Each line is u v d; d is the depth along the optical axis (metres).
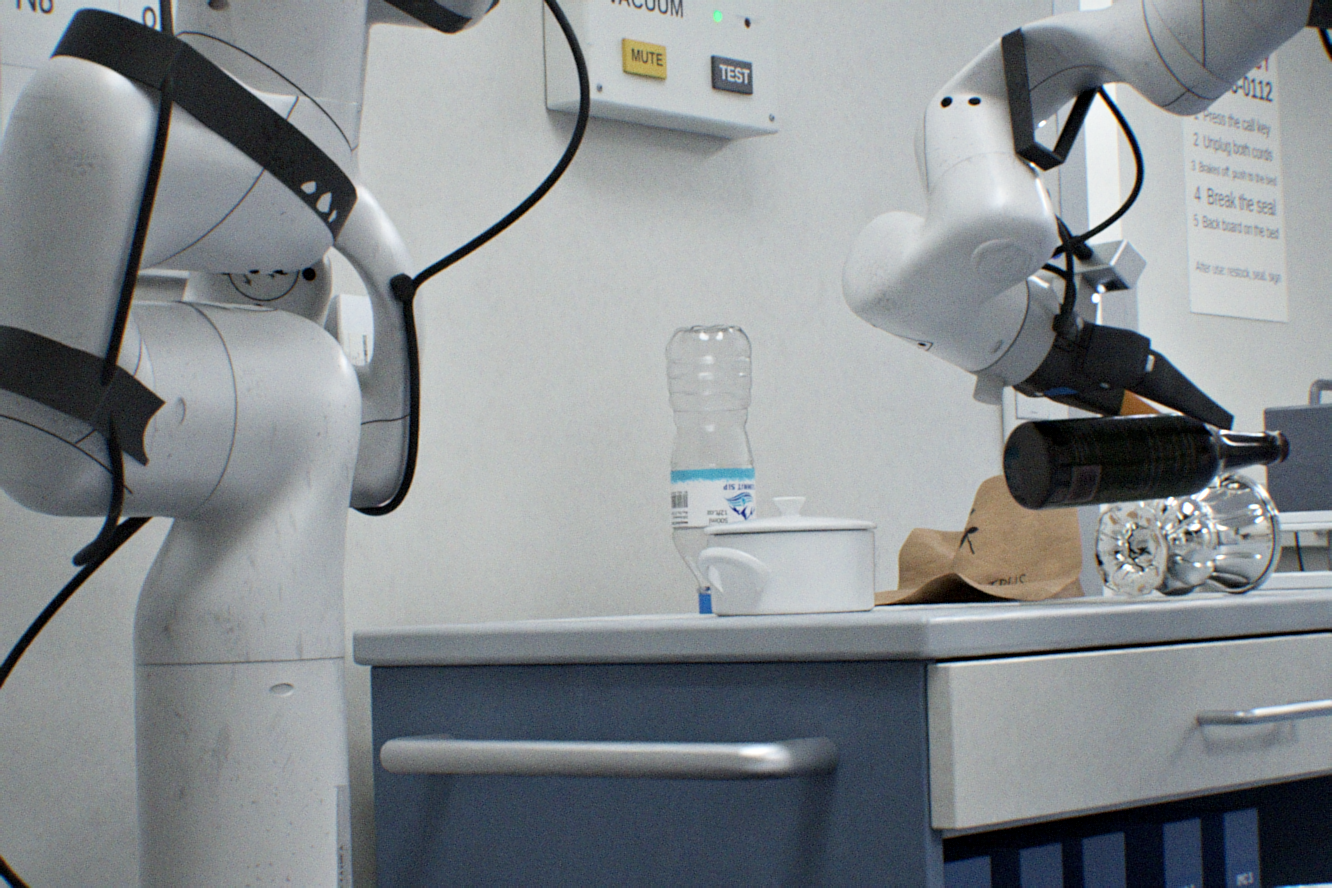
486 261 2.122
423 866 1.894
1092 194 5.554
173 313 1.259
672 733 1.765
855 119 2.504
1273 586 5.447
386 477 1.491
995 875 1.787
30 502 1.232
